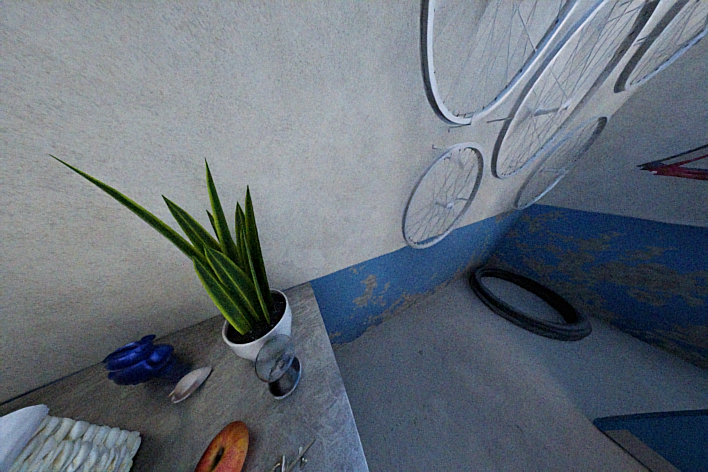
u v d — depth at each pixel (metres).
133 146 0.294
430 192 0.748
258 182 0.397
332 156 0.451
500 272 1.740
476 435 0.873
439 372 1.058
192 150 0.322
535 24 0.564
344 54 0.359
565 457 0.869
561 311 1.477
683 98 1.089
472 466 0.808
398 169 0.588
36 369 0.406
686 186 1.114
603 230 1.308
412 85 0.462
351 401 0.938
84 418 0.369
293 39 0.315
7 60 0.241
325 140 0.422
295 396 0.361
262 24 0.293
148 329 0.458
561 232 1.450
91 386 0.405
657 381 1.158
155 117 0.288
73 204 0.303
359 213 0.605
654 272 1.230
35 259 0.321
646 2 0.661
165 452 0.321
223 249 0.265
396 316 1.371
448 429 0.878
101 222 0.323
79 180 0.293
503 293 1.611
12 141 0.263
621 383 1.121
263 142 0.364
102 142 0.282
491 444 0.859
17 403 0.403
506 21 0.511
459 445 0.845
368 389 0.979
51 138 0.269
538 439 0.893
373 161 0.522
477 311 1.432
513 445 0.867
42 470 0.243
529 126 0.851
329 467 0.296
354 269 0.765
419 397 0.960
